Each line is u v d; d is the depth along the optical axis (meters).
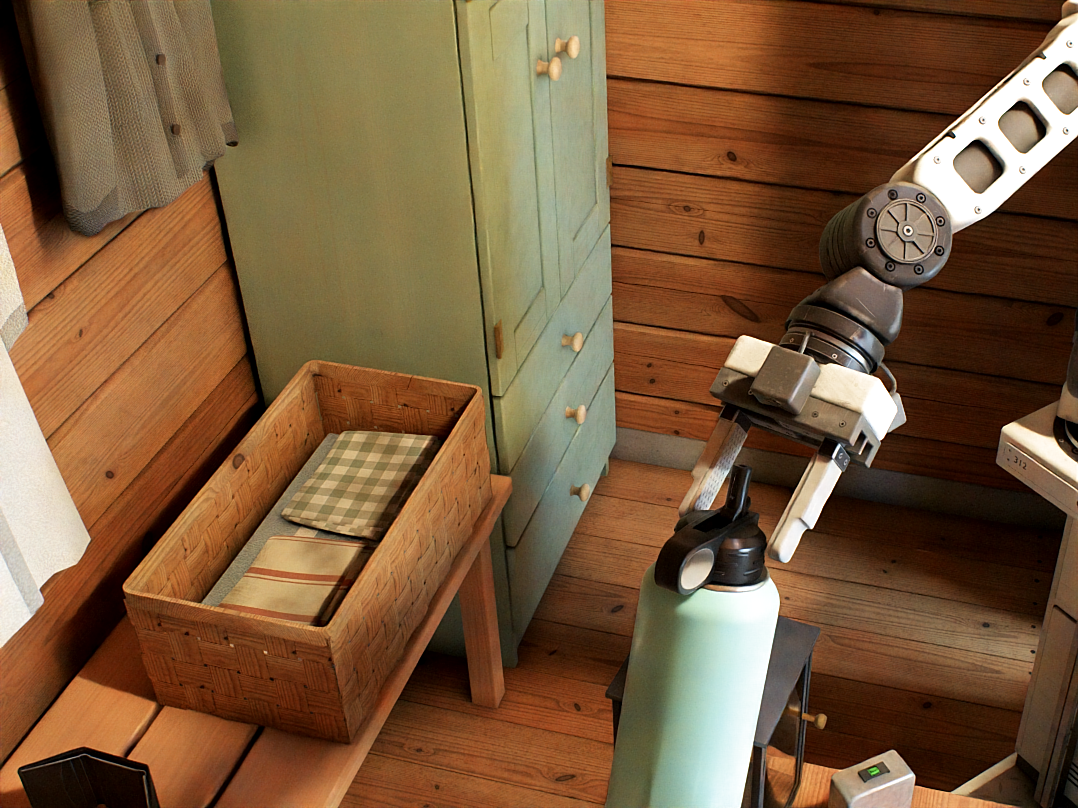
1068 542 1.799
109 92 1.610
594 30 2.254
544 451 2.352
